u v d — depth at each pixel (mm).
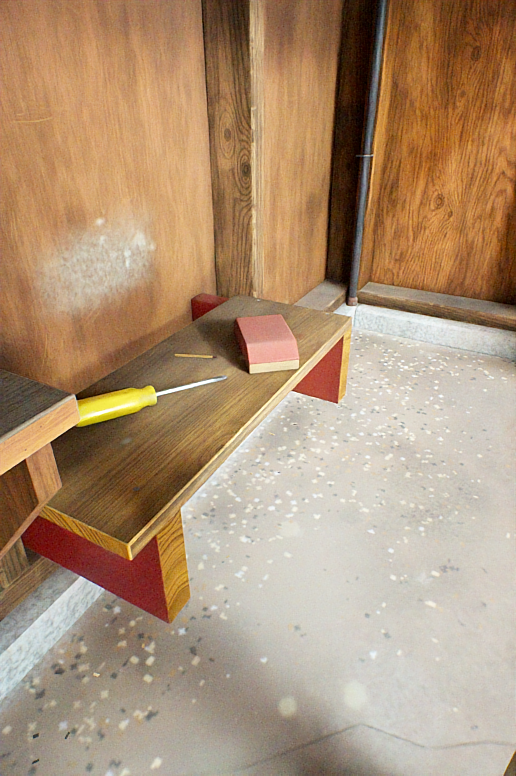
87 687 614
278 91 1044
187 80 800
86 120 655
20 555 621
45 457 320
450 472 938
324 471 942
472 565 762
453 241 1360
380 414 1099
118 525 444
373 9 1182
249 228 922
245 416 585
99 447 537
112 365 809
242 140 853
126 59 687
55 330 693
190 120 829
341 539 804
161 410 596
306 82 1138
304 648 653
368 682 617
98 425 571
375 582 736
